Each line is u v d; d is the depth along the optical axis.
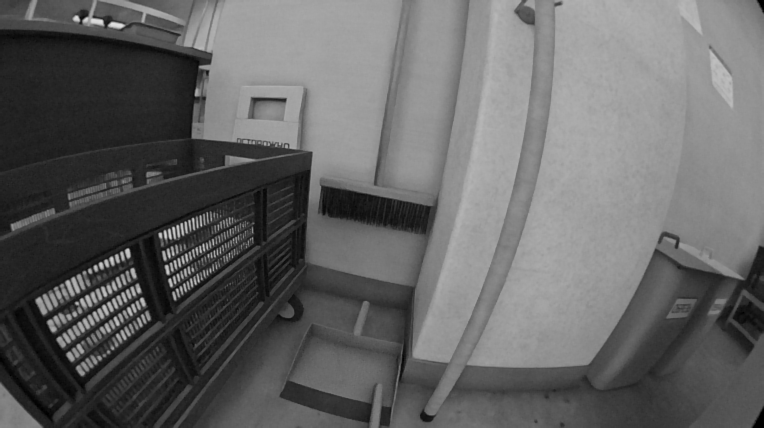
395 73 0.527
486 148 0.337
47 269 0.066
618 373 0.366
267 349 0.512
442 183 0.595
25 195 0.135
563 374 0.425
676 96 0.222
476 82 0.356
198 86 3.345
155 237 0.177
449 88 0.567
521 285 0.386
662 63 0.214
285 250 0.515
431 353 0.456
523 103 0.308
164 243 0.198
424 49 0.547
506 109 0.316
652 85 0.237
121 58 0.365
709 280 0.236
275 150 0.543
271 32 0.583
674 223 0.508
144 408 0.151
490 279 0.300
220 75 0.641
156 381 0.183
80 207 0.097
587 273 0.358
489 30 0.291
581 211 0.333
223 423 0.300
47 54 0.144
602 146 0.297
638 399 0.318
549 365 0.428
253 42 0.598
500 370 0.441
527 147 0.255
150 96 0.517
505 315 0.407
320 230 0.728
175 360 0.207
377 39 0.556
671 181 0.272
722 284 0.222
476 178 0.352
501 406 0.418
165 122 0.609
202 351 0.260
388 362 0.541
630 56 0.235
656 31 0.195
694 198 0.457
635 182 0.296
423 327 0.445
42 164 0.166
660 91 0.234
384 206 0.632
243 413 0.336
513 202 0.275
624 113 0.271
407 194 0.592
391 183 0.658
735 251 0.397
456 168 0.443
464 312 0.417
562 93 0.290
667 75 0.217
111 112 0.397
